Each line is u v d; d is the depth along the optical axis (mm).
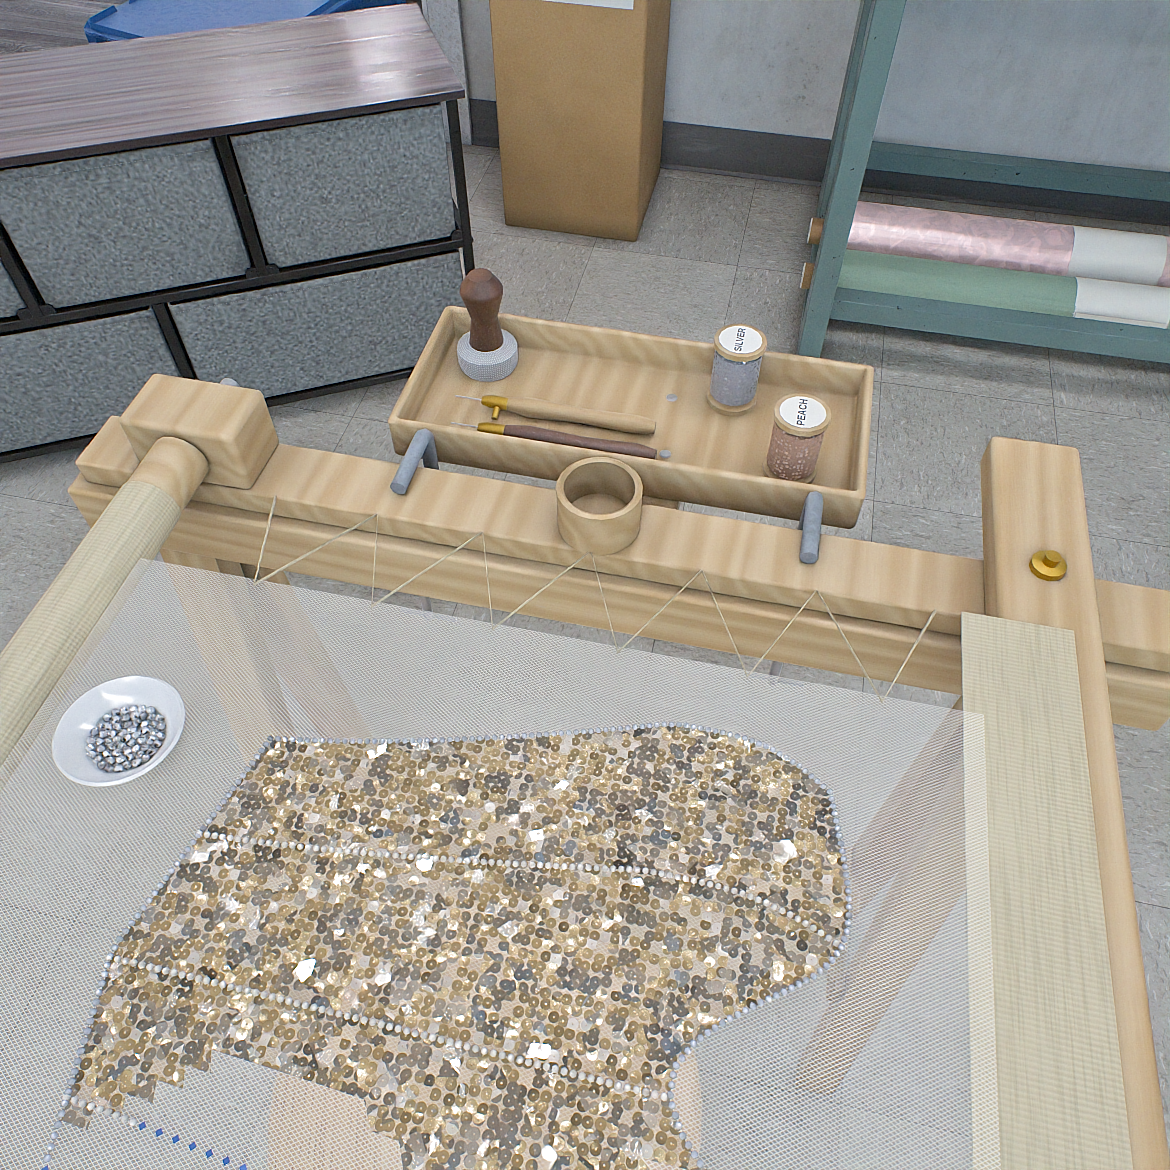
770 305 1928
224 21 1966
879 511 1591
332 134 1368
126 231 1374
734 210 2137
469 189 2183
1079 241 1788
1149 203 2082
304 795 426
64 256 1373
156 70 1394
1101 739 447
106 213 1348
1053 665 470
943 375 1800
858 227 1839
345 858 409
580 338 678
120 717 446
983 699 458
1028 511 534
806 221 2111
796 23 1961
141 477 526
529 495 573
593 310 1916
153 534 516
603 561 551
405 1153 343
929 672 552
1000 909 397
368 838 414
